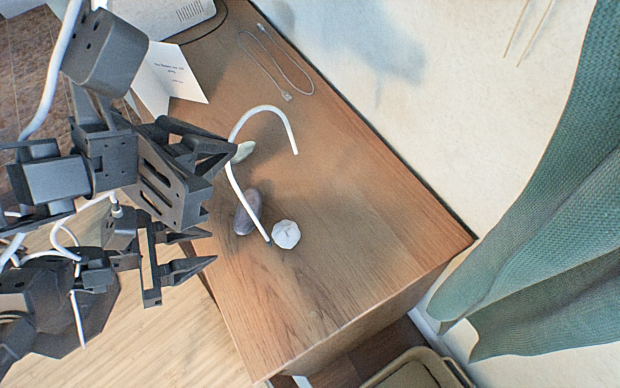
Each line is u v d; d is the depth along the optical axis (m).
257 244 0.623
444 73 0.450
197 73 0.894
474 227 0.578
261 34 0.938
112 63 0.197
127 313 0.651
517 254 0.349
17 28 2.781
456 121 0.479
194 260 0.499
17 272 0.377
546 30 0.303
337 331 0.529
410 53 0.493
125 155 0.245
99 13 0.194
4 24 2.848
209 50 0.936
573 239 0.285
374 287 0.553
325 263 0.586
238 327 0.554
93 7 0.197
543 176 0.340
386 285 0.552
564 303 0.415
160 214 0.256
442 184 0.601
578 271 0.398
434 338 1.114
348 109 0.753
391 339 1.224
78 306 0.627
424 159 0.613
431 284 0.844
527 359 0.646
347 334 0.724
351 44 0.634
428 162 0.606
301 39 0.846
